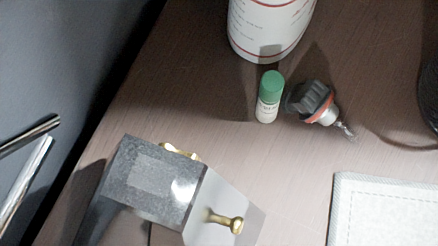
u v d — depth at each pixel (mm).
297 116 894
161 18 914
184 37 910
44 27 705
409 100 900
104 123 889
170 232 662
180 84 899
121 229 684
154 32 911
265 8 802
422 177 882
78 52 805
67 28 753
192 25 913
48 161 865
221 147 886
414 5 922
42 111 787
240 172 880
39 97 764
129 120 890
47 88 772
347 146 888
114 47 897
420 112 894
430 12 921
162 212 649
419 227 867
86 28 796
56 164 892
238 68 904
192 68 903
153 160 653
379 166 884
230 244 779
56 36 738
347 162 884
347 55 909
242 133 889
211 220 712
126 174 651
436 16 920
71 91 835
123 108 893
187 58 905
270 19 818
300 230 869
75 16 757
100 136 886
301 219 871
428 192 875
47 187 899
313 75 904
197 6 918
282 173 881
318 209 874
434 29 917
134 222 669
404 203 872
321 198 876
